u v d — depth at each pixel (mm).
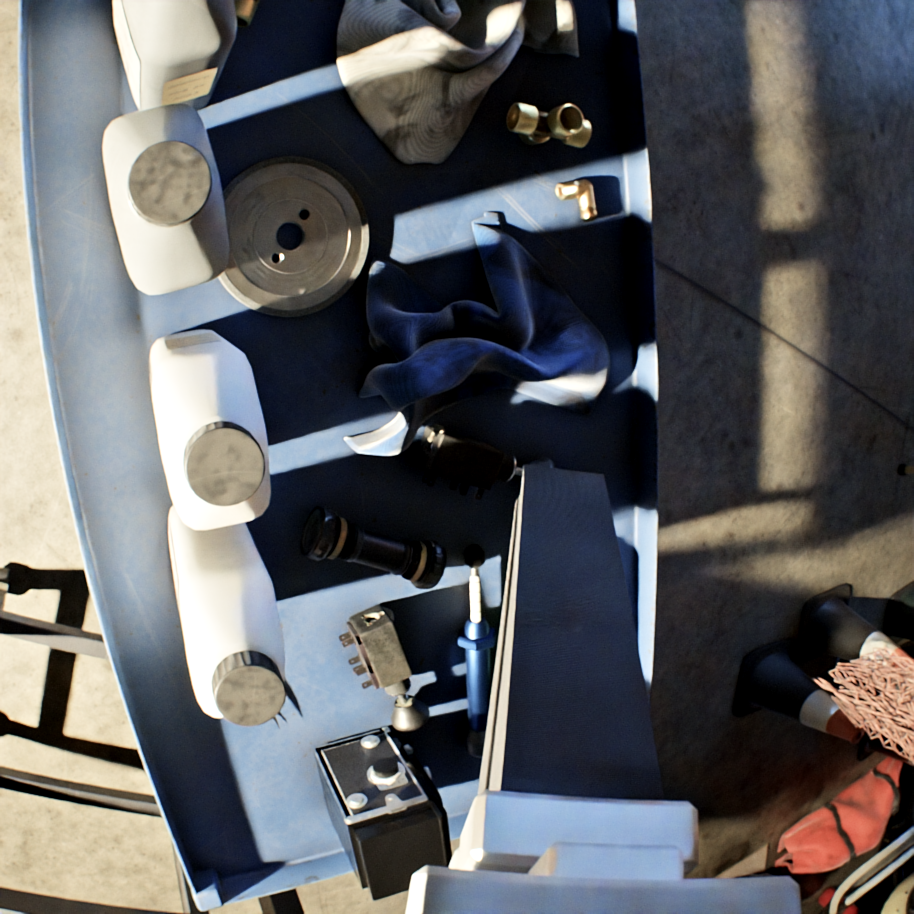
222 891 649
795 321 1947
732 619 2110
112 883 1517
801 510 2129
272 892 651
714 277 1796
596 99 632
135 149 333
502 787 112
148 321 530
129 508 555
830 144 1872
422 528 662
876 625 2480
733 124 1720
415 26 507
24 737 1366
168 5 320
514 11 530
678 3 1579
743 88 1709
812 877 2851
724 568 2042
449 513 669
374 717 688
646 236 654
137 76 399
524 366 604
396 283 593
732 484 1978
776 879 83
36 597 1325
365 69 538
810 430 2067
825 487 2155
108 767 1458
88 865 1483
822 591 2273
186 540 482
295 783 671
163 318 534
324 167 545
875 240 2027
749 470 1994
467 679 699
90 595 1371
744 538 2048
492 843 100
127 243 359
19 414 1243
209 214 357
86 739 1425
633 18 592
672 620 2005
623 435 726
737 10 1650
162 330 536
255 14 501
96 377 523
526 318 613
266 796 661
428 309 614
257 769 651
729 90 1693
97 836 1478
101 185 491
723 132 1713
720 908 80
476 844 101
